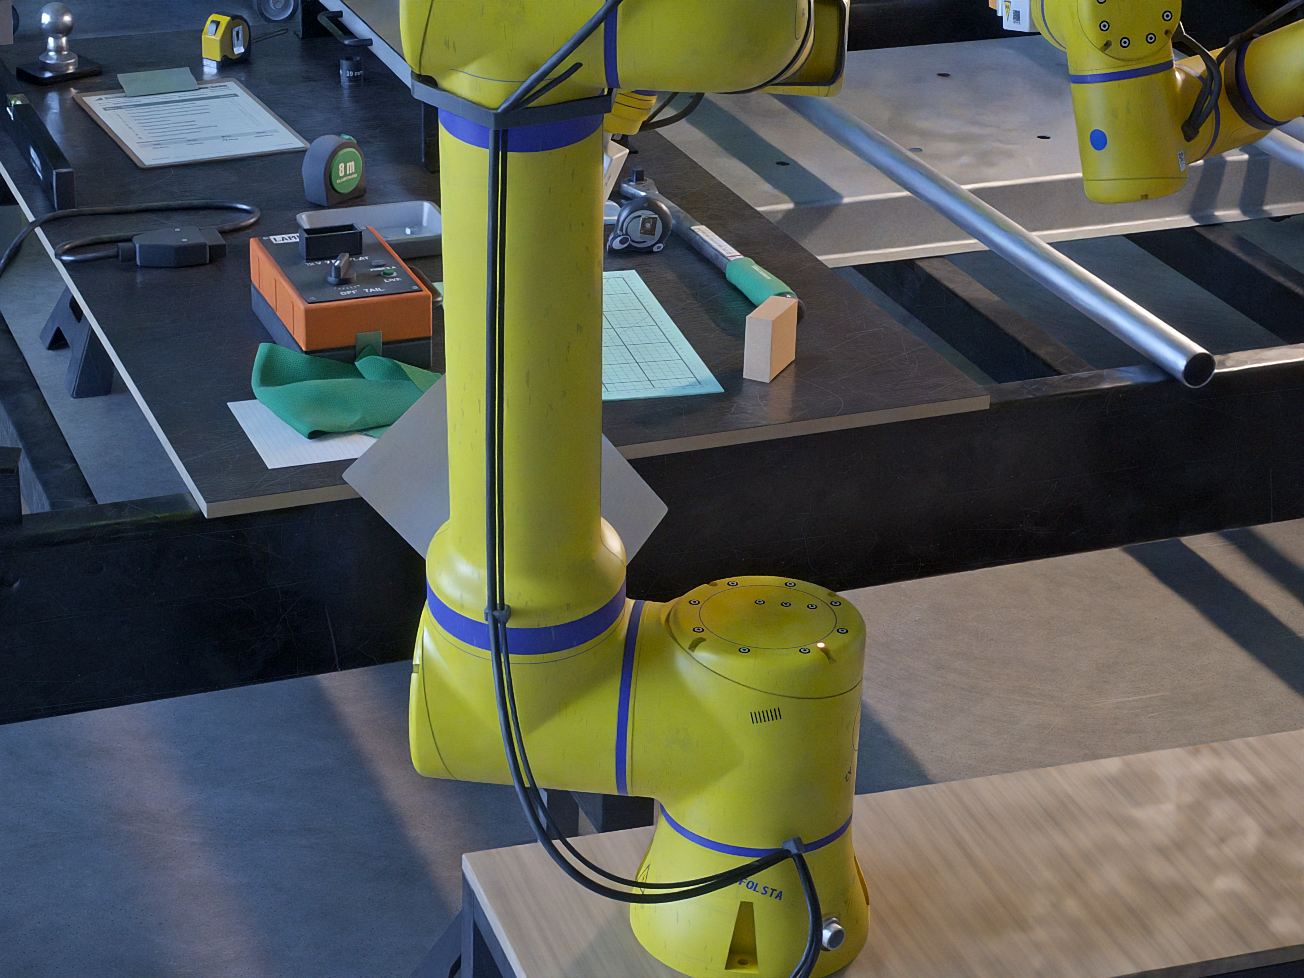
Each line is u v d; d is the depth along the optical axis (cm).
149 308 313.0
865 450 296.9
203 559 272.8
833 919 228.8
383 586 281.9
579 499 214.7
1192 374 308.2
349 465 277.4
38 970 297.7
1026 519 308.6
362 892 313.3
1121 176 270.2
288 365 294.2
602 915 236.8
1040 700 358.6
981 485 304.4
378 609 282.8
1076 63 270.2
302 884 314.3
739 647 220.3
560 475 212.1
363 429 284.8
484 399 208.2
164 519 270.0
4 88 366.4
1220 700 360.4
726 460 290.9
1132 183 270.1
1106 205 387.1
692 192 353.5
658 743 222.1
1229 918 239.9
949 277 369.4
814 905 222.8
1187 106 272.1
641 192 347.7
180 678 277.6
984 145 393.2
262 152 361.5
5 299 469.3
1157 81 268.4
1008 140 395.6
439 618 221.0
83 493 302.7
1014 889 242.7
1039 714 355.3
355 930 306.6
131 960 300.0
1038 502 308.2
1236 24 470.0
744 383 298.9
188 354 301.5
